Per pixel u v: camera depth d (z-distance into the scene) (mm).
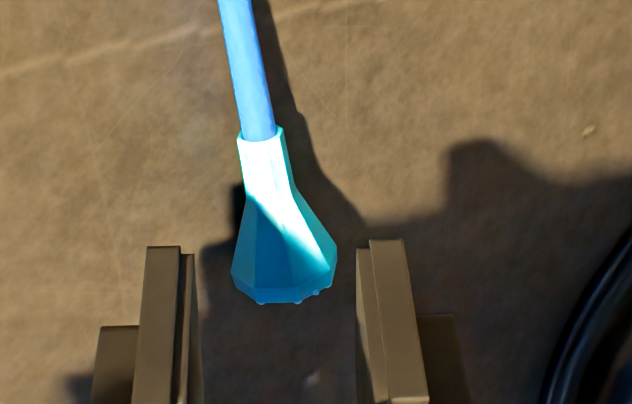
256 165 251
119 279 257
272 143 250
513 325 339
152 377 196
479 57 288
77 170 240
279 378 297
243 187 265
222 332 280
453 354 212
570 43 303
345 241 289
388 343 201
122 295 259
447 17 277
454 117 292
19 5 219
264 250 258
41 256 244
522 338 344
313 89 264
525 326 343
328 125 271
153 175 251
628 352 347
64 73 230
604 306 352
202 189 259
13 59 223
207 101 250
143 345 202
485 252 319
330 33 260
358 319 225
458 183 302
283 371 296
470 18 281
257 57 242
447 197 302
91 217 247
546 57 301
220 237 268
